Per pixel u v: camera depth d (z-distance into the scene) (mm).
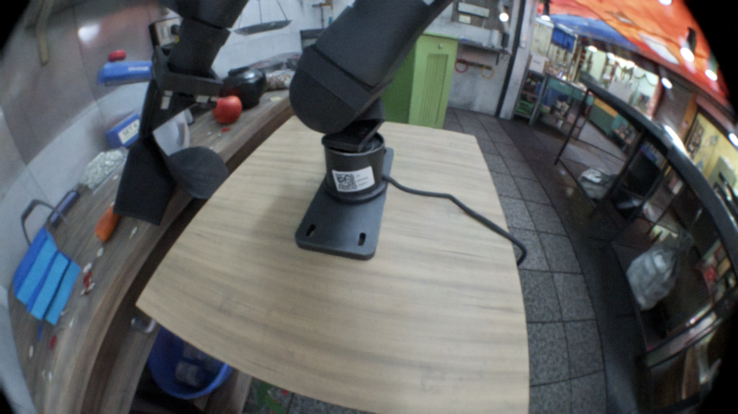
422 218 232
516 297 166
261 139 522
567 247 1060
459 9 1630
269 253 202
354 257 196
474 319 157
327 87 155
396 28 110
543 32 5425
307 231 209
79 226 217
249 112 457
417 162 304
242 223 228
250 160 314
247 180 280
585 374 550
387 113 1556
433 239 213
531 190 1433
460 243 209
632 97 2896
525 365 125
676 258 422
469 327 153
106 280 160
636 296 686
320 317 162
